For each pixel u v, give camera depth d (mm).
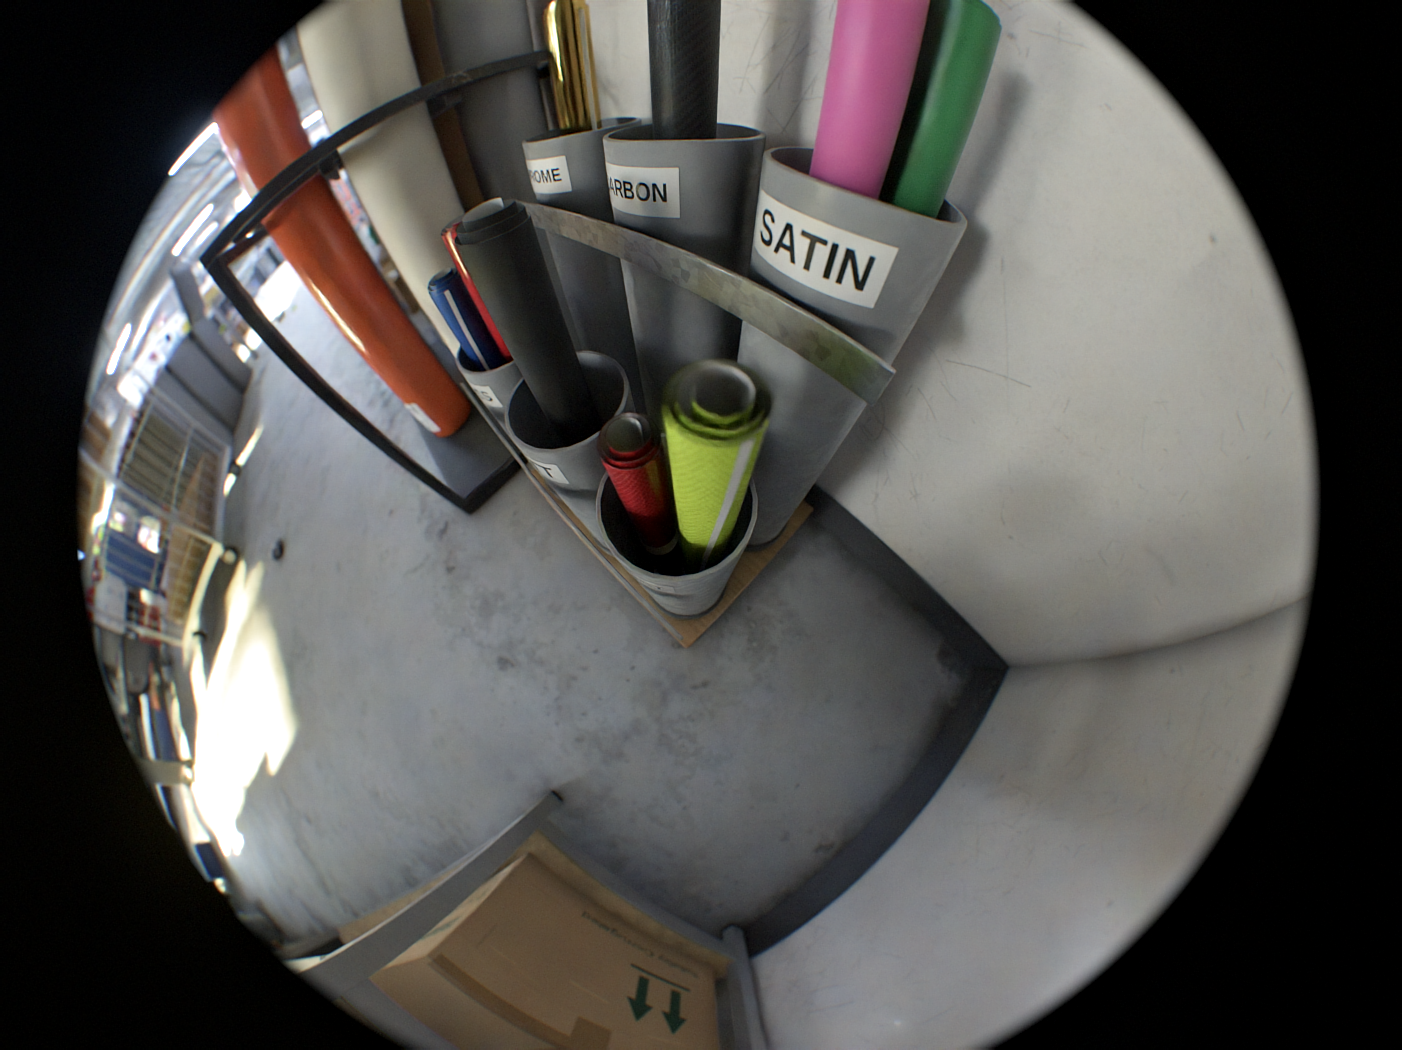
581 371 281
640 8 108
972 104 56
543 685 552
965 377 267
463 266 225
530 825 340
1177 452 98
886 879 280
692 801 473
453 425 696
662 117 149
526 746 501
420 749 468
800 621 607
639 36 147
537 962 125
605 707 542
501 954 111
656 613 299
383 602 590
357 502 688
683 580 242
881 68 54
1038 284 151
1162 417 103
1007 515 318
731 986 173
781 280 175
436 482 547
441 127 239
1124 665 200
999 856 170
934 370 292
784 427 283
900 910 202
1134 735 118
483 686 542
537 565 642
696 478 158
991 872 157
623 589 629
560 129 201
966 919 116
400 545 647
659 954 226
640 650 585
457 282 252
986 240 162
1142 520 154
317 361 983
